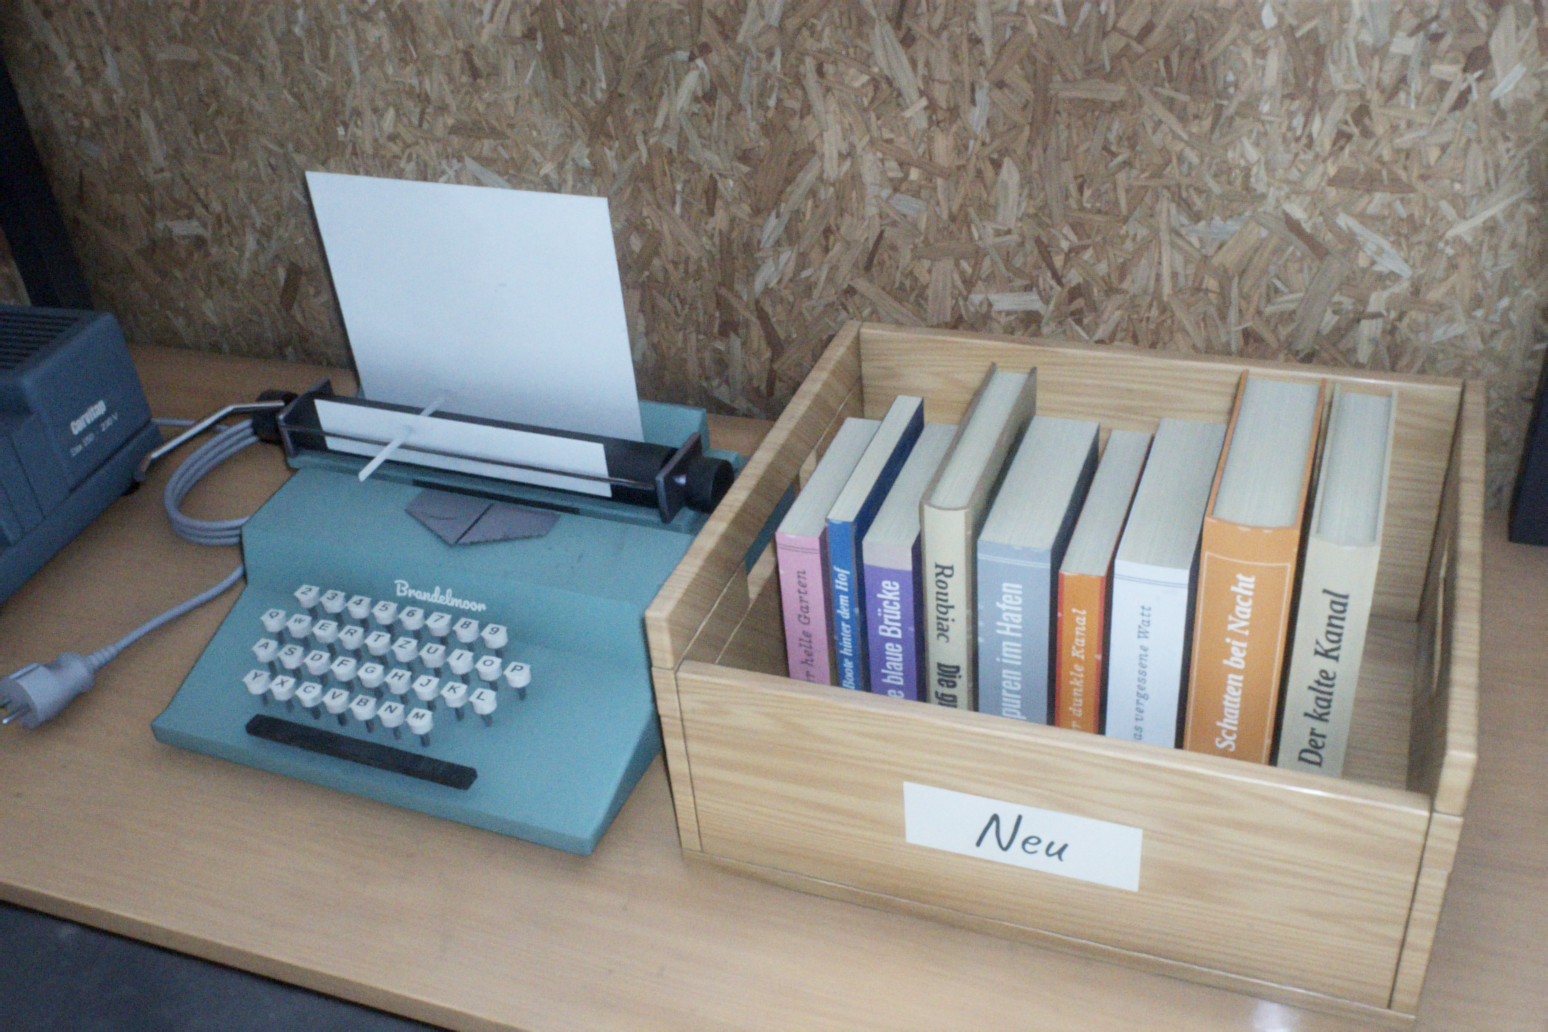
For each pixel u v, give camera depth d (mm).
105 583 1097
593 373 961
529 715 884
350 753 872
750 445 1168
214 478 1201
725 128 1082
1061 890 736
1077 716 737
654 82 1081
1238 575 661
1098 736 686
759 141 1078
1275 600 663
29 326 1136
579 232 904
